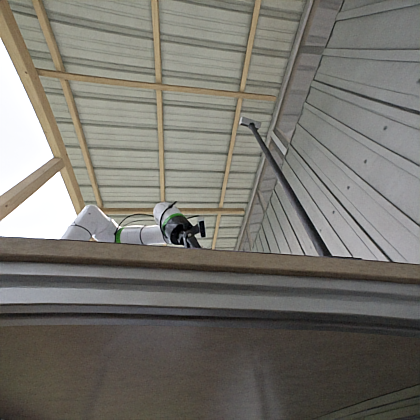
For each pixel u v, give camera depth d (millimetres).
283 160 1768
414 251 712
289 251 1549
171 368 494
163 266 244
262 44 1851
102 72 1827
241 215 3184
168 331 362
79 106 1969
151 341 387
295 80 2451
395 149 799
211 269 250
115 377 519
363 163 937
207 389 631
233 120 2237
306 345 421
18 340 356
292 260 268
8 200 1476
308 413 906
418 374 536
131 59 1796
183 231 735
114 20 1640
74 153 2239
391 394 658
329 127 1193
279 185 1831
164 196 2694
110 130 2135
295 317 233
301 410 865
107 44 1721
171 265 243
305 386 628
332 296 258
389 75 856
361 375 554
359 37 1036
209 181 2695
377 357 466
